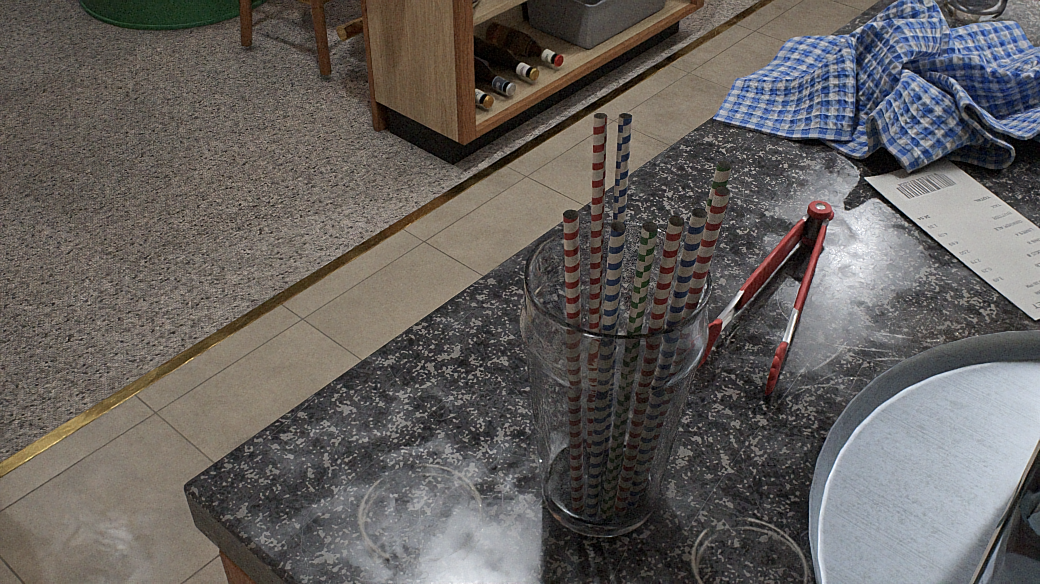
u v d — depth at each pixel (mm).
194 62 2807
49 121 2571
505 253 2179
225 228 2241
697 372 623
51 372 1904
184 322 2010
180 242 2202
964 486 554
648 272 404
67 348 1952
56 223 2251
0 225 2244
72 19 2999
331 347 1958
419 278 2115
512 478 560
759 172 787
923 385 611
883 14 881
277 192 2345
